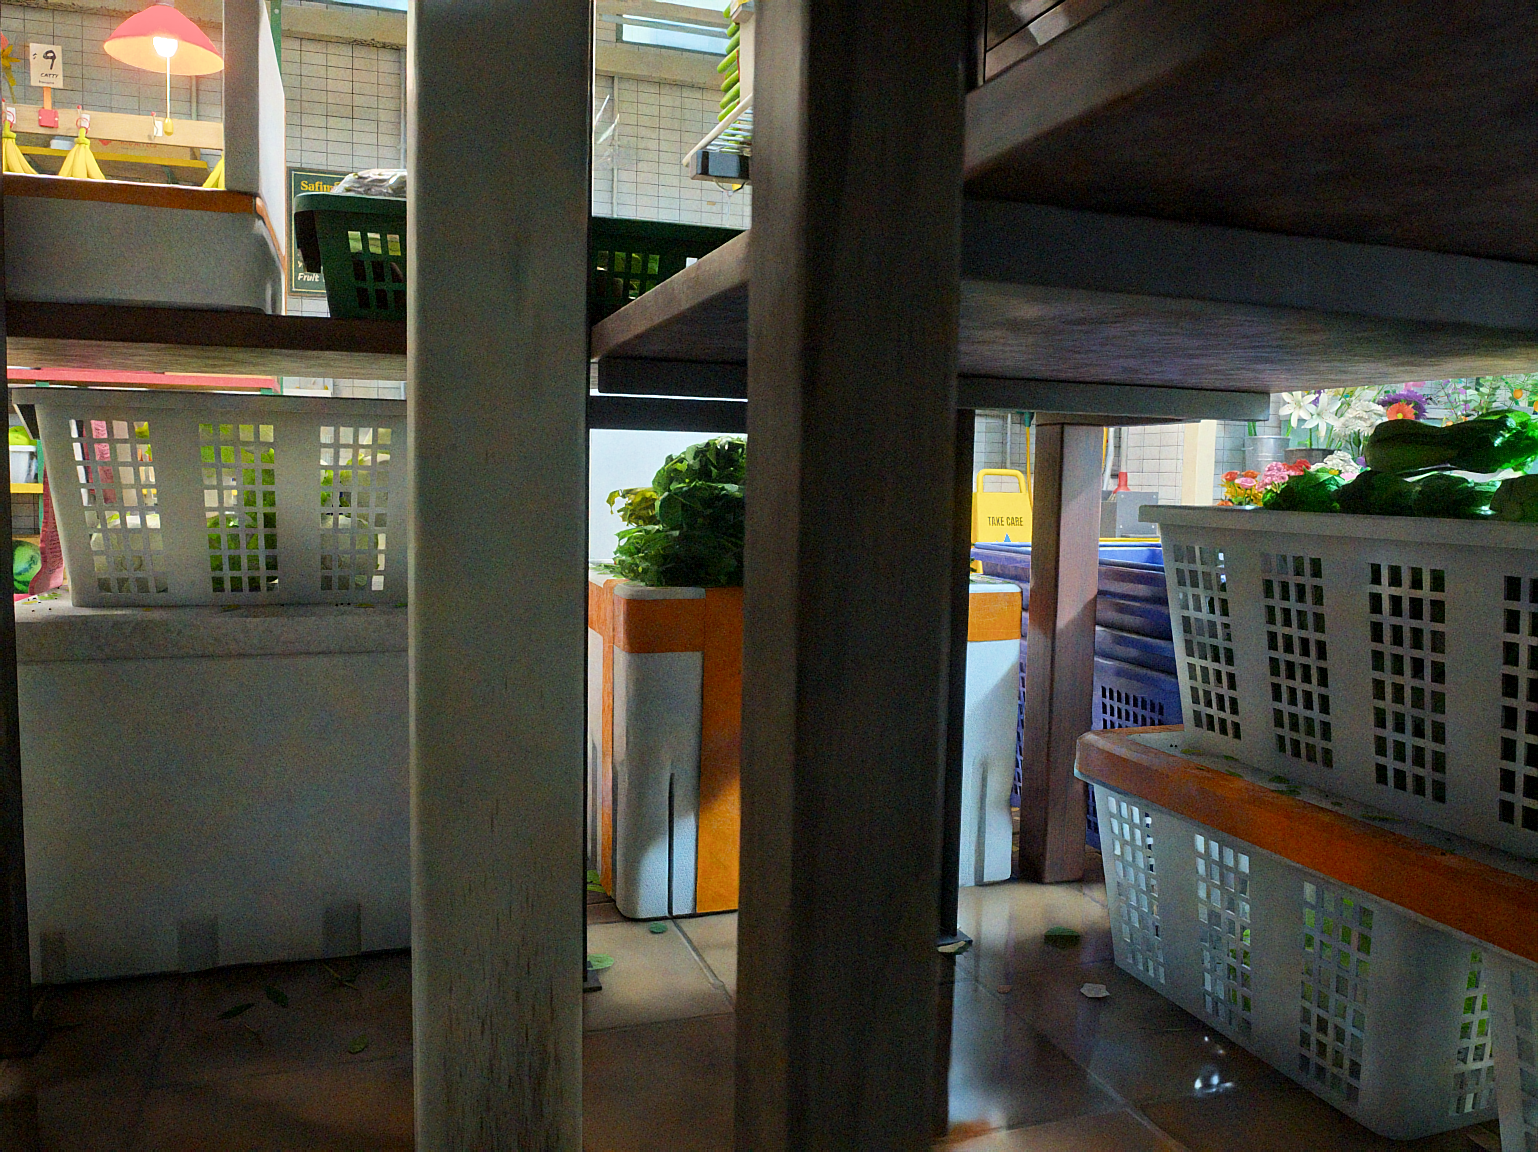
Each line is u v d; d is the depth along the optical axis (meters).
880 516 0.229
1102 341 0.696
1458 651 0.639
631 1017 0.857
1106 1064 0.798
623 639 1.025
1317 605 0.736
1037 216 0.352
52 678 0.860
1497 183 0.317
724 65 1.250
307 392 4.490
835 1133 0.238
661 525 1.116
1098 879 1.174
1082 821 1.165
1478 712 0.632
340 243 0.855
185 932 0.910
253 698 0.907
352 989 0.891
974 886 1.150
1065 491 1.125
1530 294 0.422
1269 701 0.787
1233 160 0.303
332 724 0.929
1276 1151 0.693
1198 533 0.835
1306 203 0.346
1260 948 0.794
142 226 0.794
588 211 0.856
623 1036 0.827
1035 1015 0.871
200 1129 0.694
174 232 0.800
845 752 0.231
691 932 1.020
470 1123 0.565
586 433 0.870
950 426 0.233
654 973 0.934
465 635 0.545
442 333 0.530
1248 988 0.847
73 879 0.876
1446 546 0.638
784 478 0.230
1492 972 0.620
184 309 0.807
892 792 0.235
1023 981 0.931
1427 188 0.325
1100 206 0.357
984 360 0.820
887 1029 0.240
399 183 0.884
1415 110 0.258
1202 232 0.372
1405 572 0.667
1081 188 0.336
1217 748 0.845
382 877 0.951
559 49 0.536
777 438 0.233
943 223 0.228
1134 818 0.988
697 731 1.040
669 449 3.639
